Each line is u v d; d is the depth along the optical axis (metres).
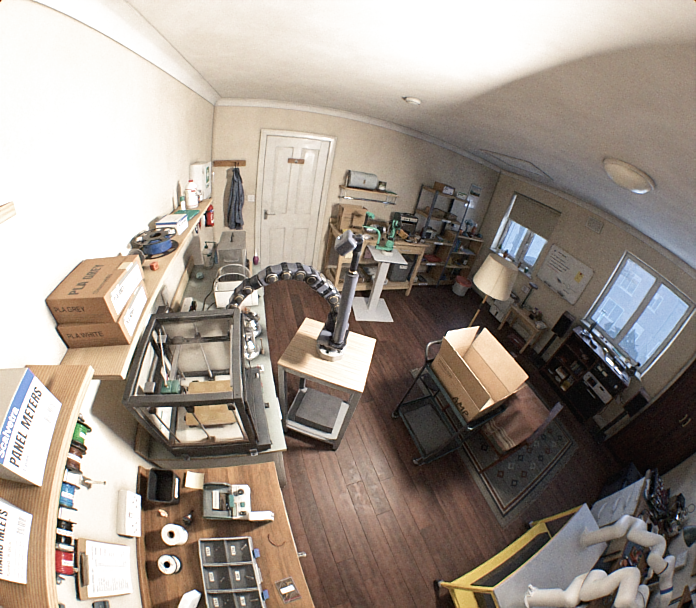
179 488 0.592
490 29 0.316
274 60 0.848
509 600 0.444
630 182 0.607
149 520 0.461
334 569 0.954
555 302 2.855
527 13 0.197
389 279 3.611
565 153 1.008
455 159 3.107
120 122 0.482
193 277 1.651
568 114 0.551
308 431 1.640
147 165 0.785
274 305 2.980
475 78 0.658
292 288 3.350
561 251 2.676
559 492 1.371
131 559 0.295
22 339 0.213
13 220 0.172
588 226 2.208
